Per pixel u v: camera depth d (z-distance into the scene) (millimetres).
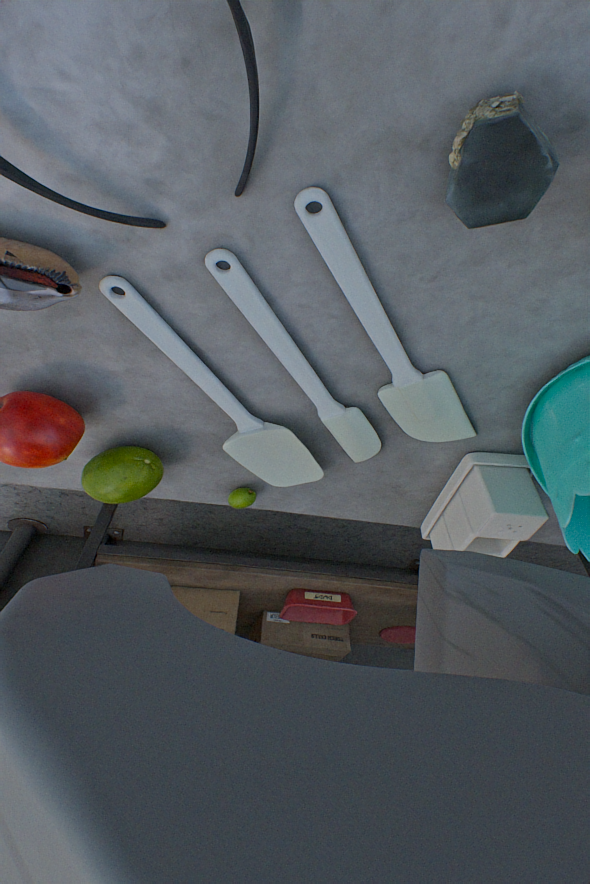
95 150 291
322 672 63
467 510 476
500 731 55
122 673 63
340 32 253
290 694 59
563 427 371
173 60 262
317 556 1718
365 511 556
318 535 1615
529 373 403
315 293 352
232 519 1553
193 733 53
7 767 54
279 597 1259
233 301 350
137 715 55
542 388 398
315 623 1320
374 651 1527
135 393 427
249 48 237
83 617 80
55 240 329
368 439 449
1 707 59
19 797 51
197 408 439
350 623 1368
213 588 1227
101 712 56
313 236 315
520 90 269
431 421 434
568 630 88
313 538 1630
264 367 402
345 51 258
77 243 330
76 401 436
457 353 389
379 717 56
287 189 302
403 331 374
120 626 76
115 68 265
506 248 327
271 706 57
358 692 60
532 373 403
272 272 341
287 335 370
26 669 64
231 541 1653
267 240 325
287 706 57
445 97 270
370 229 318
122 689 60
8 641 73
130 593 92
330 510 556
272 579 1188
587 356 388
